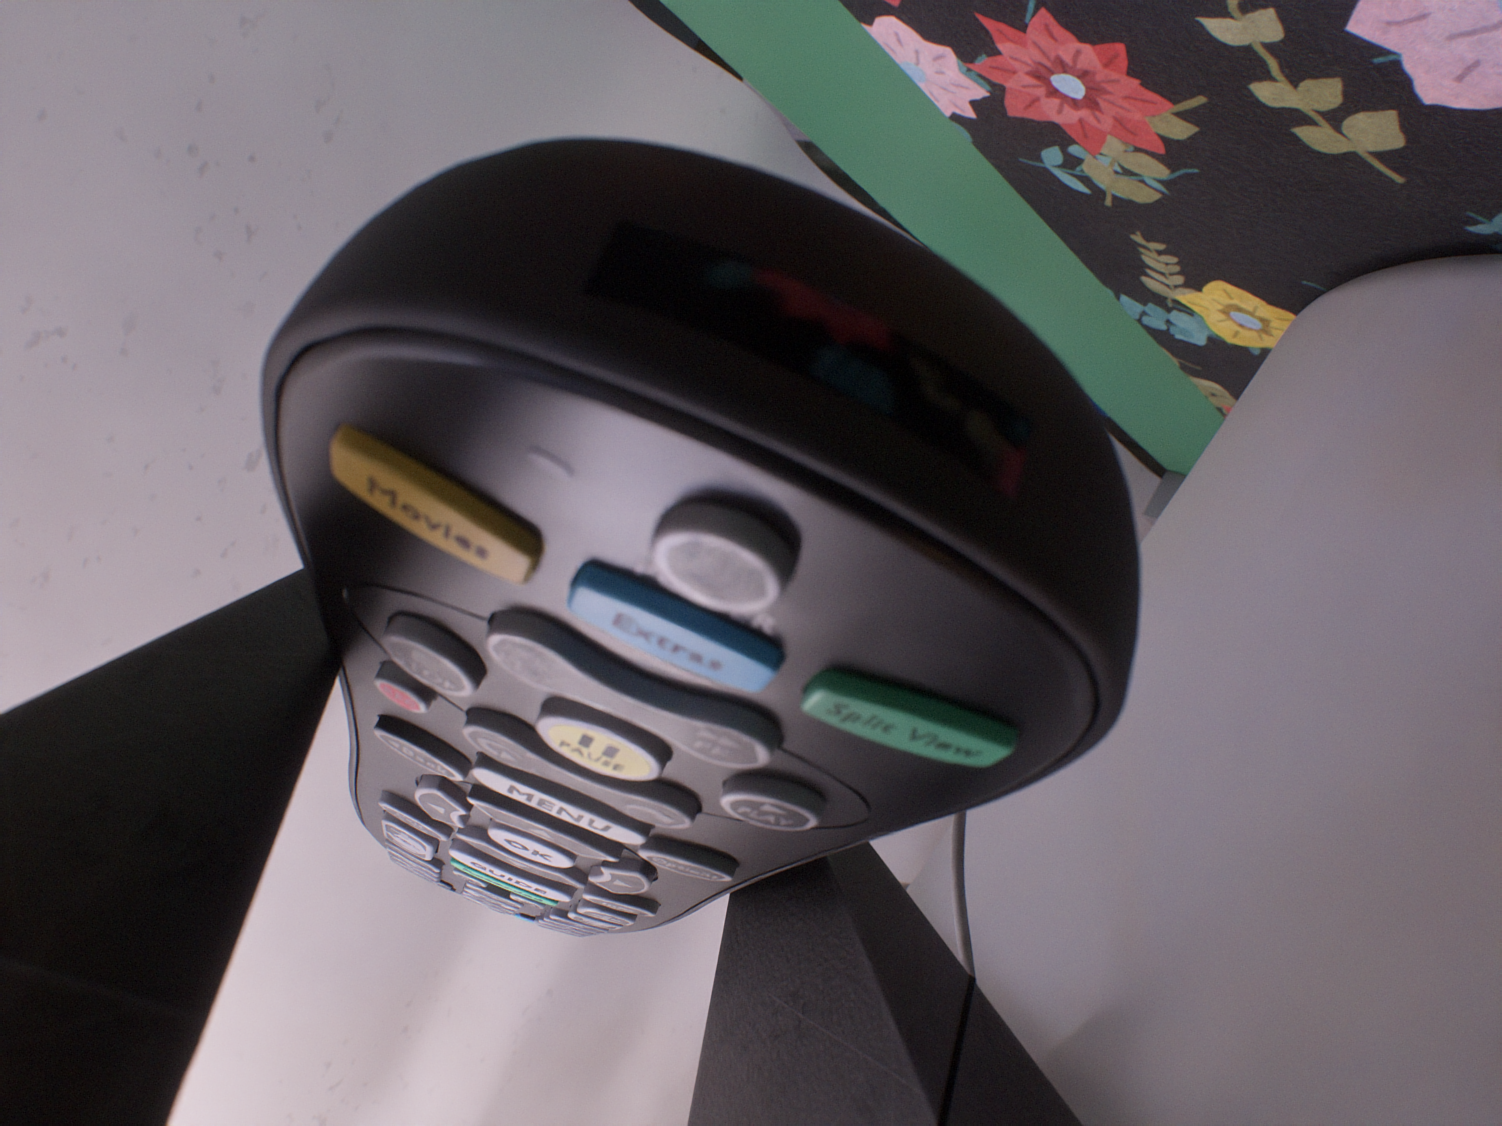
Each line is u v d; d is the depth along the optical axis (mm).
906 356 55
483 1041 584
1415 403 284
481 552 67
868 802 90
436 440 61
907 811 89
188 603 429
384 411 61
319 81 392
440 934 553
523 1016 588
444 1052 580
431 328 54
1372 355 303
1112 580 61
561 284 53
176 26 367
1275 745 270
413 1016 564
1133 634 65
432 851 163
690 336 52
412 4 401
